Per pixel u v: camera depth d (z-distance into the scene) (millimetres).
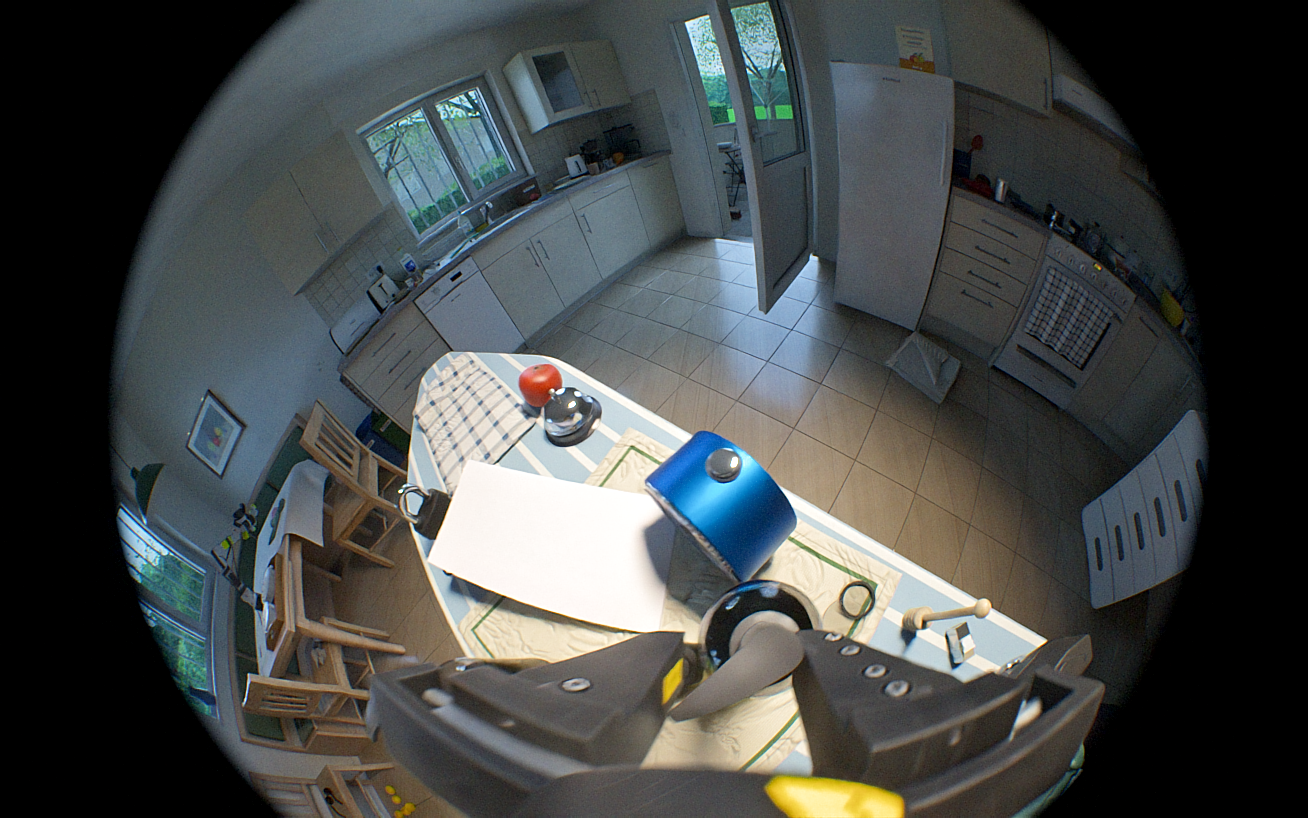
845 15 458
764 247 1417
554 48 1100
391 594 1218
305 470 1083
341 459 1562
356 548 1108
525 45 1106
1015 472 785
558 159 2000
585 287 2281
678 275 2310
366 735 555
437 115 1159
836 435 1207
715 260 2336
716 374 1583
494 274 1709
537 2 701
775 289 1716
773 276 1683
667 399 1569
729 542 173
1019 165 470
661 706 67
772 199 1336
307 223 738
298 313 1061
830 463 1145
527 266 1853
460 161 1499
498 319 1868
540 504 294
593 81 1477
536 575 250
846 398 1296
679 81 1458
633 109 1880
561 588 244
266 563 622
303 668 549
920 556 810
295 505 849
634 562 264
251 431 916
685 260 2450
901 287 1248
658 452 342
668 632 104
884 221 1066
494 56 1040
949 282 1045
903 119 610
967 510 818
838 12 462
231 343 635
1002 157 531
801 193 1569
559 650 234
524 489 303
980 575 656
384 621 1110
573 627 246
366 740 538
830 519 251
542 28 1051
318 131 522
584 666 70
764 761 135
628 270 2581
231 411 730
